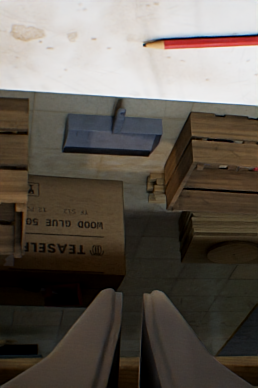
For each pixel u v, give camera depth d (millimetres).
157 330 109
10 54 695
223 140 2544
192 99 775
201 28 684
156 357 101
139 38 690
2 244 2491
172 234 3185
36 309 3788
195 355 101
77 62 712
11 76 722
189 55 715
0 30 667
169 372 96
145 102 2380
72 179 2731
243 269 3552
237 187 2730
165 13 664
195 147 2398
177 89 759
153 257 3366
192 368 97
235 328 4247
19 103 2304
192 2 655
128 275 3514
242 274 3602
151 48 703
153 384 101
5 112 2285
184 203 2657
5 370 2012
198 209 2662
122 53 706
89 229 2682
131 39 690
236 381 94
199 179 2703
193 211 2663
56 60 707
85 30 675
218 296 3819
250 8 667
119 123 2351
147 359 108
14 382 89
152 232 3155
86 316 112
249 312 4047
